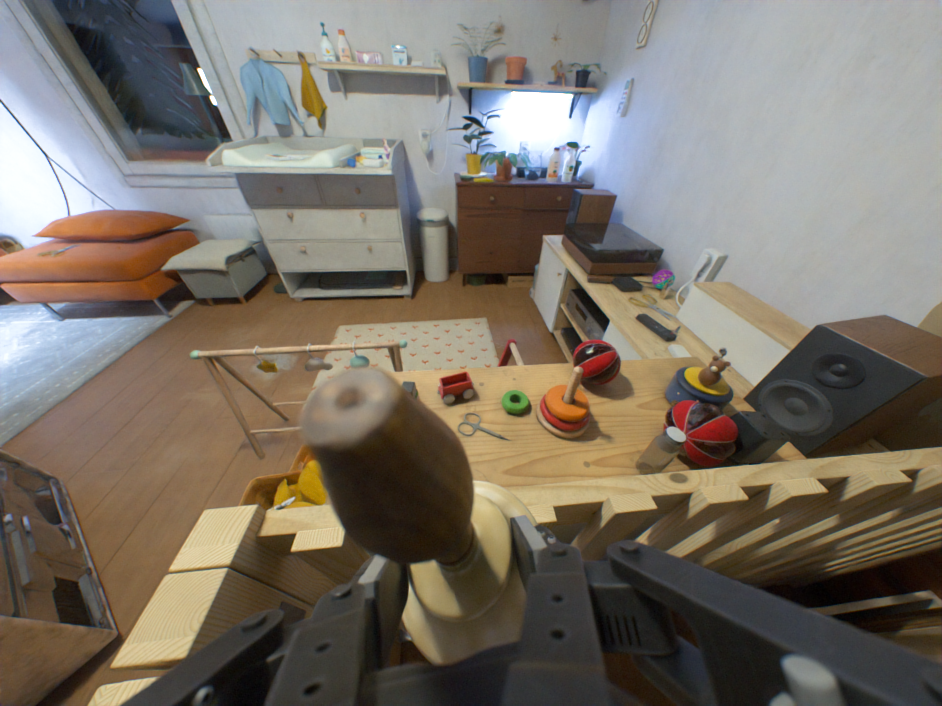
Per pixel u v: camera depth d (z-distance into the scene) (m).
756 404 0.684
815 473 0.299
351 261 1.972
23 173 1.909
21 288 1.660
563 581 0.057
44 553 0.743
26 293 1.681
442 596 0.099
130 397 1.399
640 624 0.066
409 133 1.983
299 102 1.822
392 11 1.616
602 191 1.587
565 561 0.074
